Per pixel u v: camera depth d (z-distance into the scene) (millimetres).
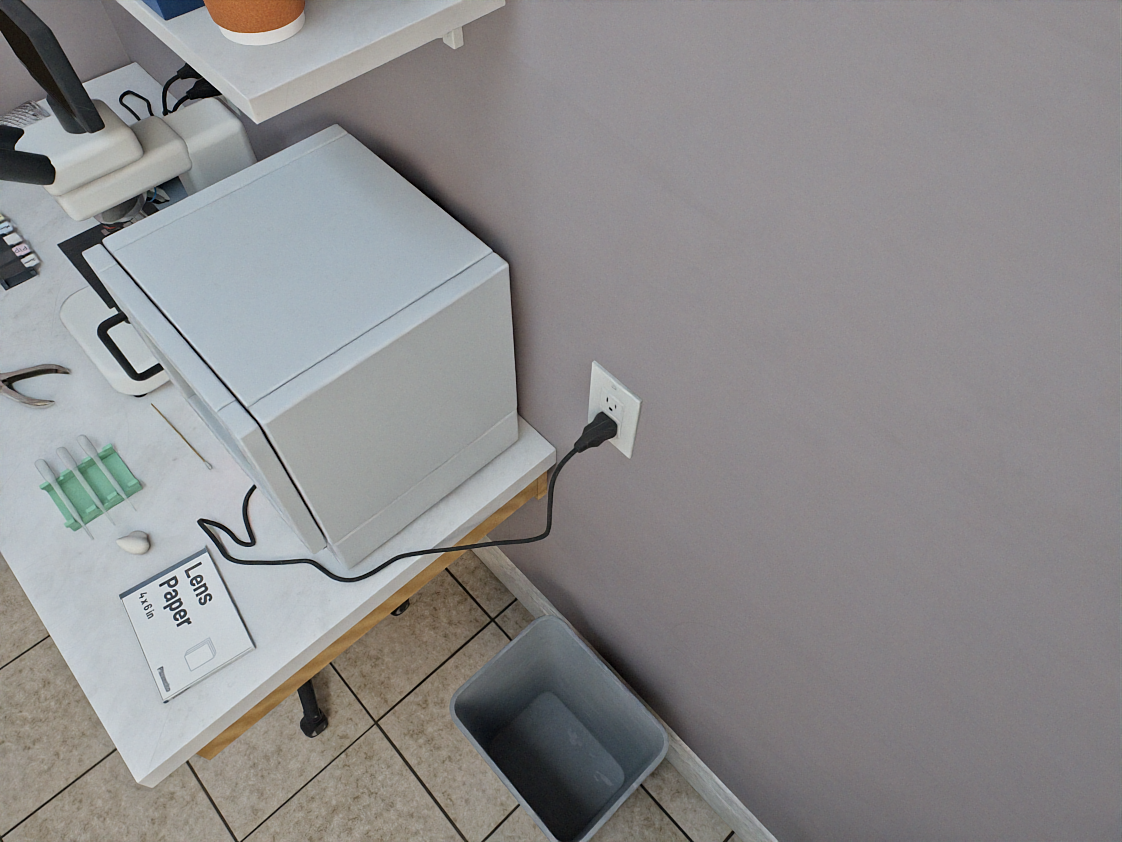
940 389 487
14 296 1178
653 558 1010
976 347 450
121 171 912
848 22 394
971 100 371
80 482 1001
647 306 678
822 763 986
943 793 793
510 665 1349
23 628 1668
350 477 802
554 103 610
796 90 439
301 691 1511
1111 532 456
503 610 1698
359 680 1612
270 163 837
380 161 841
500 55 627
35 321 1152
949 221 416
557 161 653
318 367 686
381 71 793
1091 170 351
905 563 617
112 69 1530
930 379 489
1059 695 573
